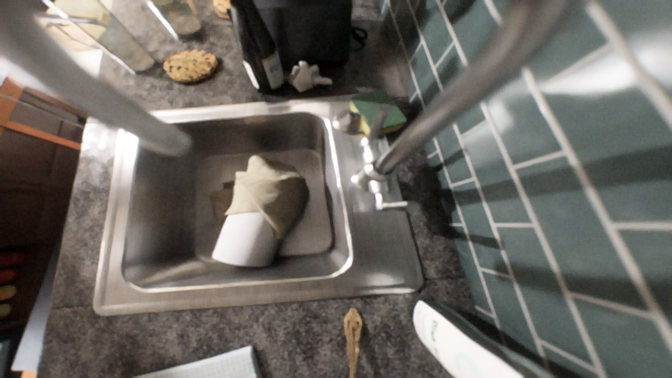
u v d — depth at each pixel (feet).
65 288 1.042
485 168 0.798
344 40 1.189
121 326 0.986
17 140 3.499
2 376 3.011
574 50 0.497
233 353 0.930
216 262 1.567
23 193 3.481
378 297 0.988
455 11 0.836
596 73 0.466
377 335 0.944
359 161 1.179
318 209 1.671
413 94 1.233
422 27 1.060
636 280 0.450
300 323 0.967
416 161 1.177
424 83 1.110
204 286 1.025
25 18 0.188
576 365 0.586
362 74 1.360
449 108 0.394
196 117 1.296
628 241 0.453
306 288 1.001
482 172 0.815
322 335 0.951
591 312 0.535
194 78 1.354
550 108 0.562
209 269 1.365
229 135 1.501
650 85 0.397
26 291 3.448
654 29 0.384
